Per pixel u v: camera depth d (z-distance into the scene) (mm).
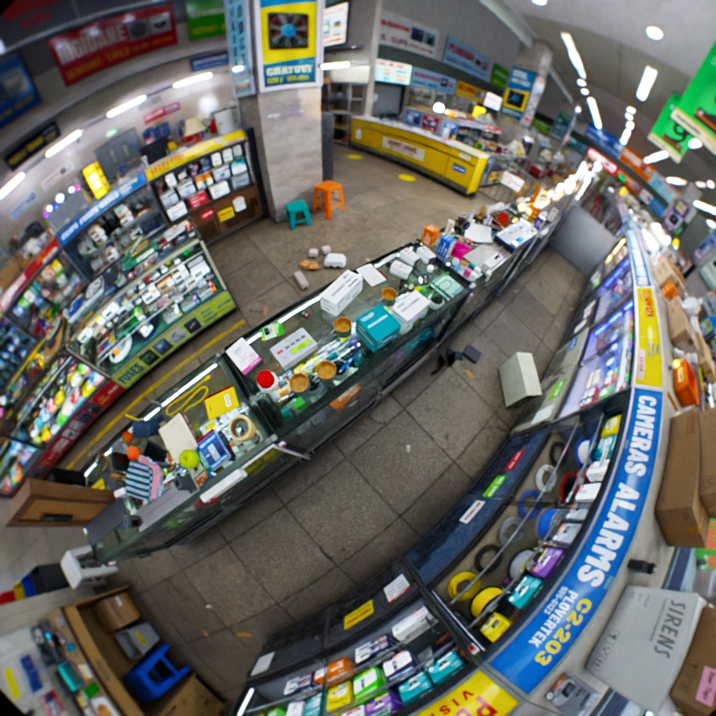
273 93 1480
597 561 318
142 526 544
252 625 910
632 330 940
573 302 2782
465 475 1652
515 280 2801
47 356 775
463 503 1416
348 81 3779
